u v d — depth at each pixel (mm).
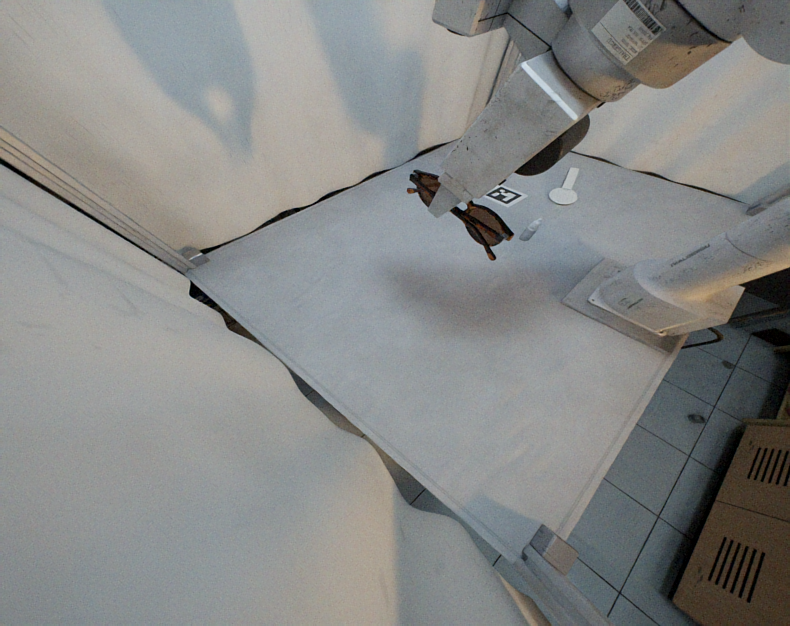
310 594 76
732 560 660
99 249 258
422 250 526
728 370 1088
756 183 585
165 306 226
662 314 378
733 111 537
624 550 776
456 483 308
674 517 819
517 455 324
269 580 70
